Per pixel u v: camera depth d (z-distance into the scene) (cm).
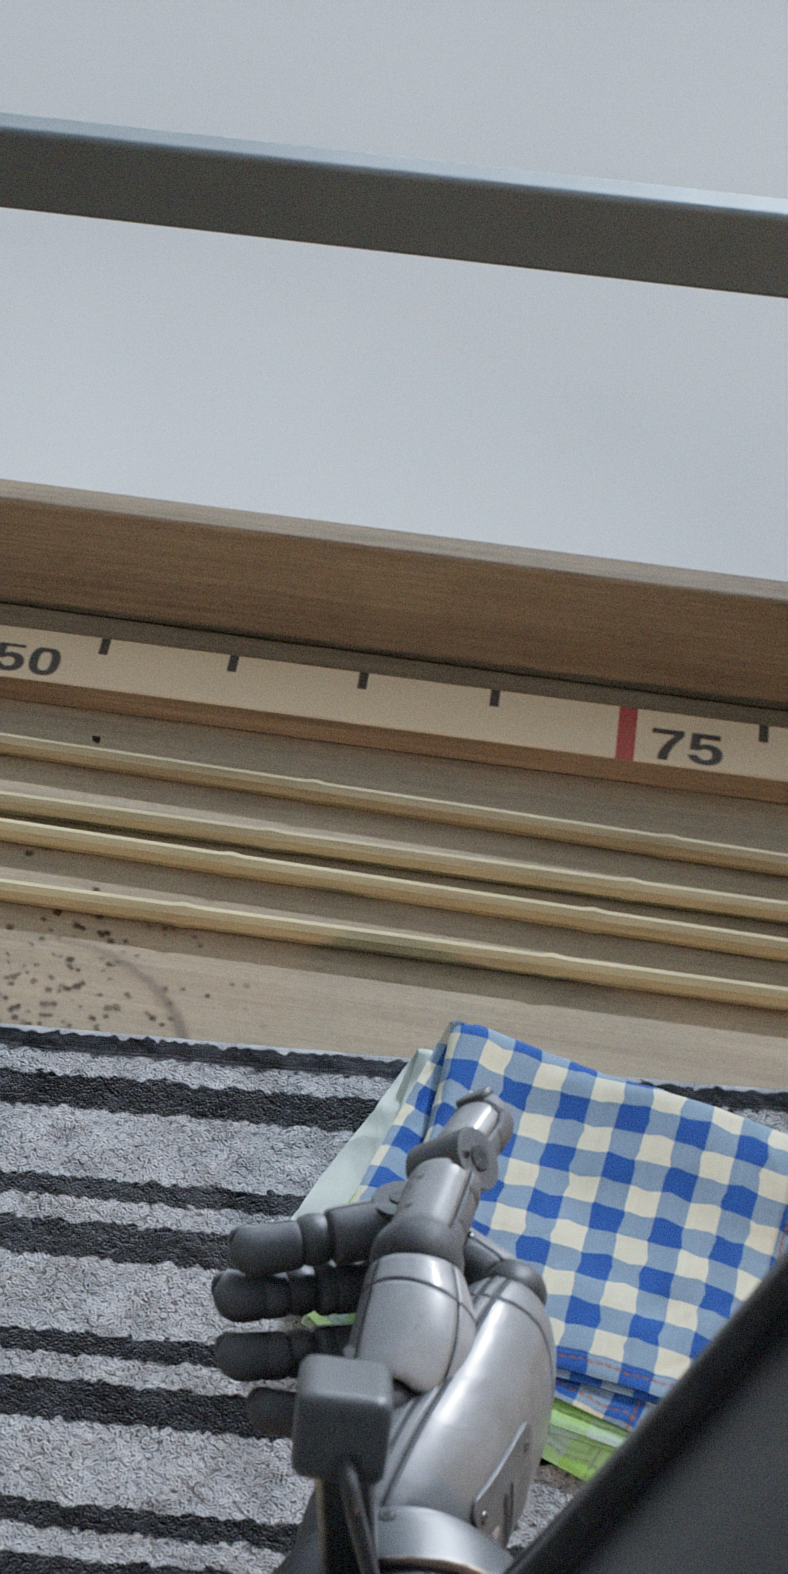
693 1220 79.9
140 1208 82.0
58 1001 88.2
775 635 94.5
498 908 90.1
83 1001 88.2
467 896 90.2
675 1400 40.9
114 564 98.5
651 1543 42.1
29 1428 76.9
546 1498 75.3
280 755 95.8
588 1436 75.7
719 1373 40.4
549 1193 80.6
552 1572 43.1
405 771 95.2
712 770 93.5
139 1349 78.6
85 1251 80.9
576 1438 75.8
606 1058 86.5
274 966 89.2
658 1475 42.1
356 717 95.3
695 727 94.8
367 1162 82.8
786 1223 80.2
